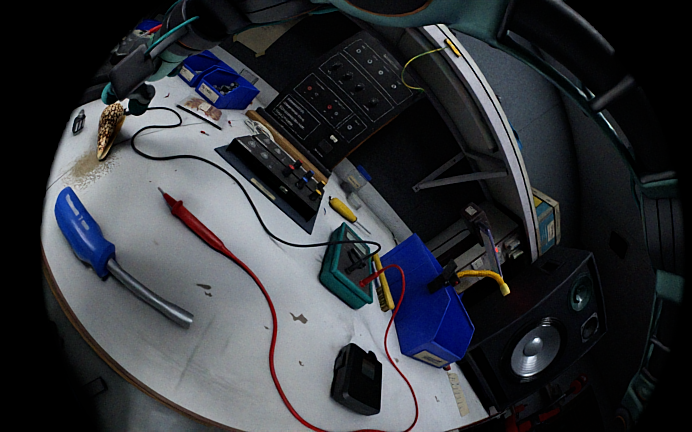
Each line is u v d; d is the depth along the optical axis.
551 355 0.464
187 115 0.210
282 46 0.472
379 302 0.417
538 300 0.476
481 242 0.604
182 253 0.136
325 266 0.306
